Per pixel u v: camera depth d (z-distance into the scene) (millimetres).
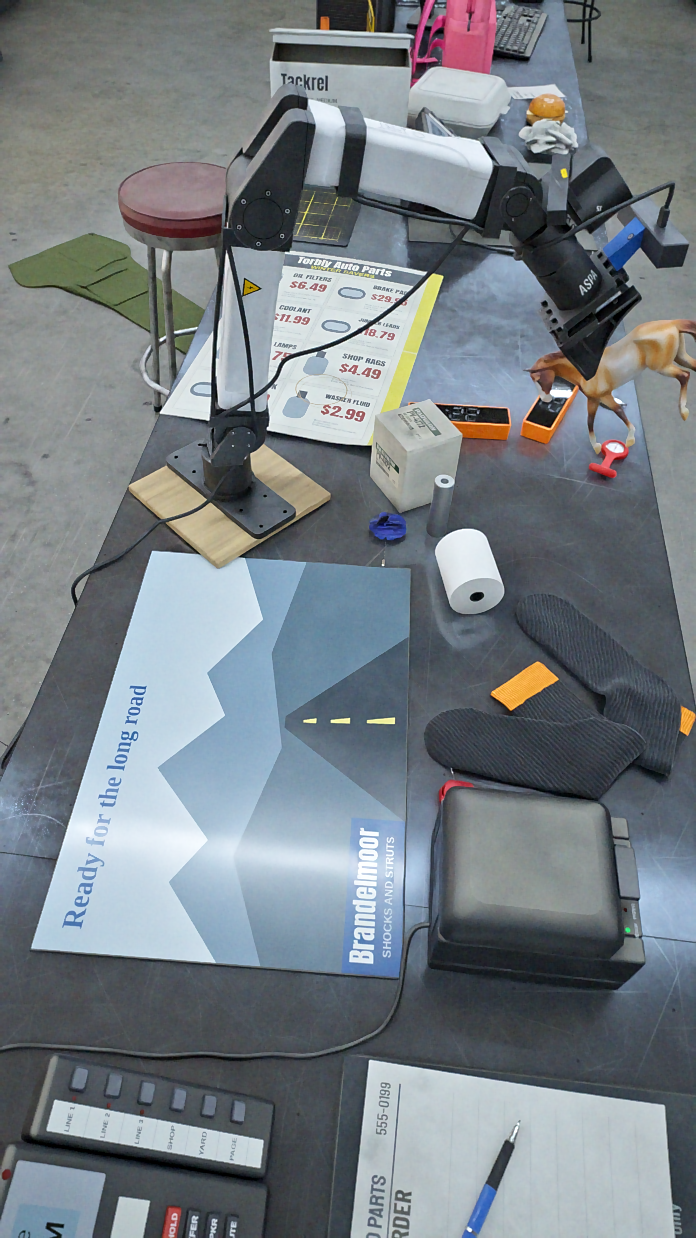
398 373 1284
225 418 945
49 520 2459
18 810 794
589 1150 623
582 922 625
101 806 797
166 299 2259
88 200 3826
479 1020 688
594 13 6091
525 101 2078
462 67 2028
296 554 1028
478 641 949
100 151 4185
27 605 2244
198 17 5681
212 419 942
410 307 1410
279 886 752
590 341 946
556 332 923
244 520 1028
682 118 4777
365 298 1418
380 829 792
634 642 956
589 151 812
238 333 880
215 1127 585
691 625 2284
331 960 712
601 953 632
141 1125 555
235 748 843
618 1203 602
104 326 3147
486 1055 671
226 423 951
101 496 2534
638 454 1180
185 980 699
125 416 2794
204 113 4563
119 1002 686
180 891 746
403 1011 690
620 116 4762
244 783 818
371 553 1033
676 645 955
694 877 775
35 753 834
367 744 852
